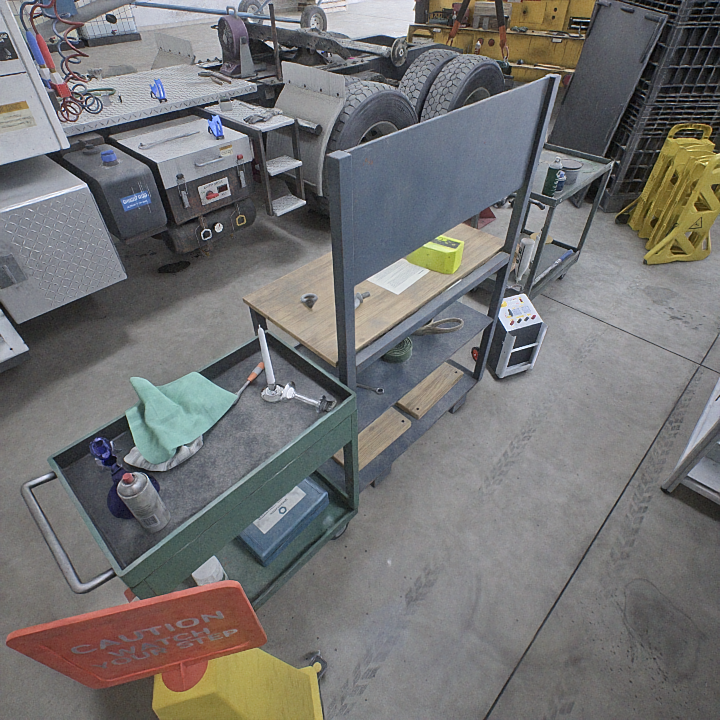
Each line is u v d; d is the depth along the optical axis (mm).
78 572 1790
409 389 1798
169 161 2440
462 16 4887
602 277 3261
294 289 1668
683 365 2604
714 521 1923
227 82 3214
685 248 3327
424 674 1537
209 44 9971
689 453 1866
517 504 1986
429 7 5972
